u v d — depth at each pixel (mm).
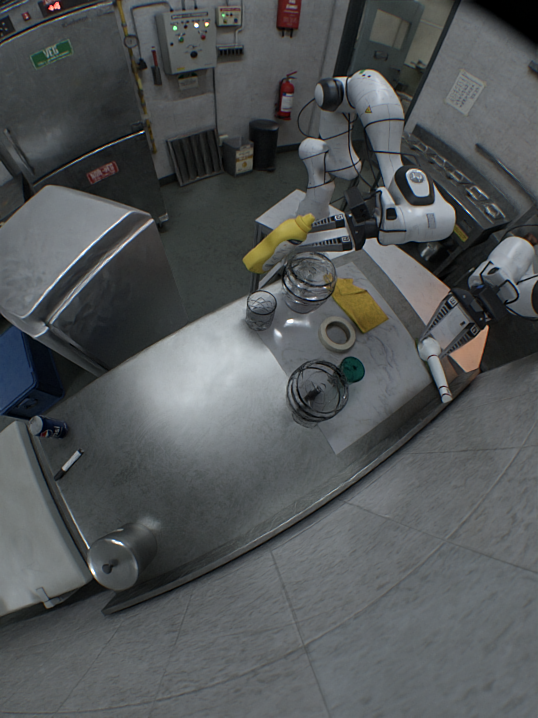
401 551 256
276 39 756
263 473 661
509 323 1088
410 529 283
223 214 1850
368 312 736
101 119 739
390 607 186
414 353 718
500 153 659
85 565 654
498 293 325
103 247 716
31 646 428
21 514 635
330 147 564
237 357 714
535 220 757
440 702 71
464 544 190
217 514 644
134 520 640
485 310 333
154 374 707
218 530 637
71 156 850
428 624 139
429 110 813
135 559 477
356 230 426
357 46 725
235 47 782
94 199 720
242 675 192
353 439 673
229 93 1221
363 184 1978
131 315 1091
